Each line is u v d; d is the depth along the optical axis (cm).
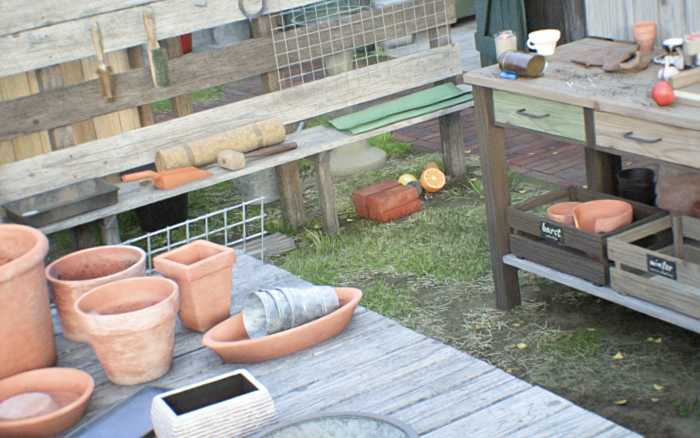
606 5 465.1
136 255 314.6
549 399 253.2
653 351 430.0
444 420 250.6
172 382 280.4
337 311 289.0
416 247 534.0
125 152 527.1
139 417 265.4
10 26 494.8
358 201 579.5
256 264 337.0
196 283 296.3
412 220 565.9
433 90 585.5
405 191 573.2
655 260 405.3
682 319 401.9
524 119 434.9
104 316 273.4
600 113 405.1
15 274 277.2
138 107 619.0
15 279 279.2
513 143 652.3
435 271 509.9
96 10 510.5
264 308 294.1
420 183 611.3
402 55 853.1
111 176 620.0
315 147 540.3
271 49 552.0
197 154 529.3
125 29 517.8
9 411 269.3
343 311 289.9
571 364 427.1
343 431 239.1
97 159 521.7
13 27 495.4
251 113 552.6
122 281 290.8
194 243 307.6
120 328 273.7
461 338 454.2
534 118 430.7
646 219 432.3
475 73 449.8
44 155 510.6
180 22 529.0
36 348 286.5
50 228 488.1
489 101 447.2
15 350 282.2
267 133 544.2
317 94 567.2
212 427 243.9
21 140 595.1
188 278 294.2
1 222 490.2
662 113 381.5
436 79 597.5
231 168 523.2
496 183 457.5
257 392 247.4
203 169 531.2
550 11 721.5
